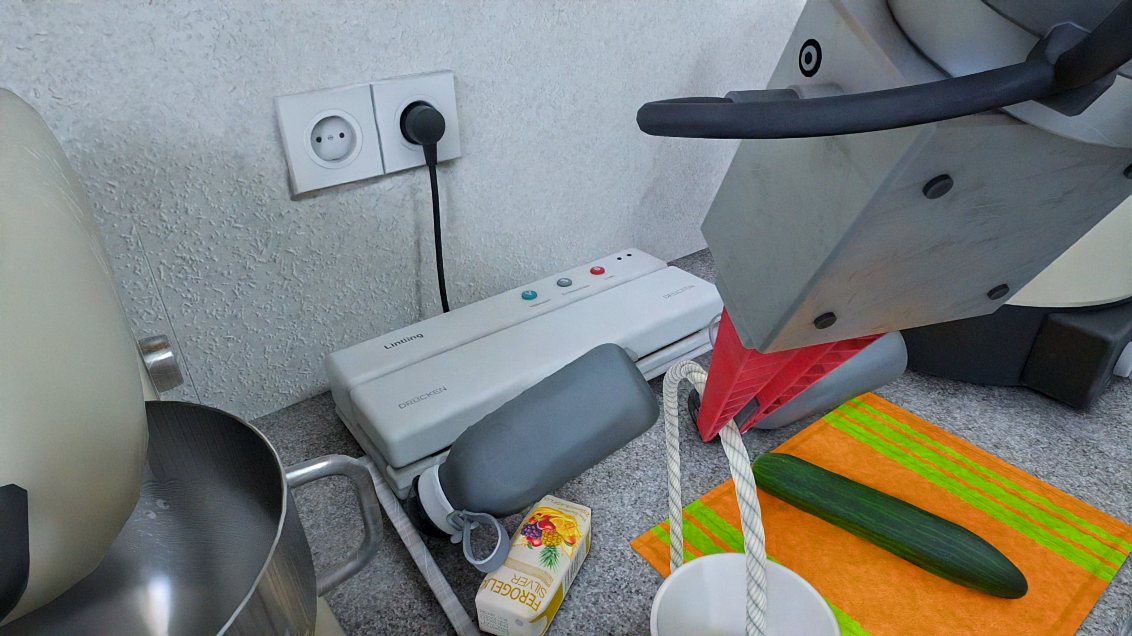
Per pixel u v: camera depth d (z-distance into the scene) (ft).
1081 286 1.843
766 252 0.587
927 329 2.060
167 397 1.911
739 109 0.378
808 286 0.539
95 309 0.644
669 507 1.729
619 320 2.092
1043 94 0.354
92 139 1.560
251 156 1.796
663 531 1.650
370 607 1.489
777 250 0.571
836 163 0.482
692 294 2.228
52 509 0.533
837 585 1.492
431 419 1.699
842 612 1.431
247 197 1.832
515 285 2.538
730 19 2.662
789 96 0.455
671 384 1.316
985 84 0.339
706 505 1.720
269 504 1.130
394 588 1.532
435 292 2.333
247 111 1.745
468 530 1.508
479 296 2.456
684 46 2.573
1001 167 0.455
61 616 1.140
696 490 1.779
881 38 0.438
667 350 2.190
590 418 1.444
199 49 1.622
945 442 1.896
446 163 2.161
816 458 1.859
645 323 2.077
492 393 1.791
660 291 2.252
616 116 2.508
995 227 0.530
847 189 0.475
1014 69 0.344
